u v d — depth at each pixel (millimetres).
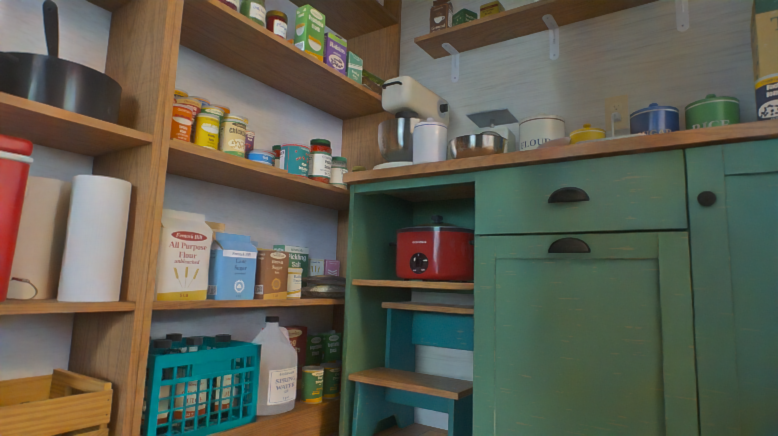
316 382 1617
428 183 1496
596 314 1164
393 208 1860
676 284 1073
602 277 1168
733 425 984
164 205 1489
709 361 1021
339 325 2089
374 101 1995
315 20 1698
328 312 2096
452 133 1937
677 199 1094
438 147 1494
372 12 2051
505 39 1849
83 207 1058
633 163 1156
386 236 1811
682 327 1056
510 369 1263
